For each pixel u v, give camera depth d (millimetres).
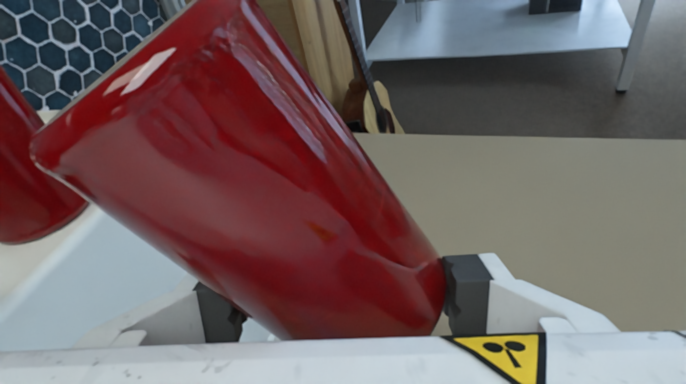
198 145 61
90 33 601
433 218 581
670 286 440
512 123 2140
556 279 471
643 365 59
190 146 61
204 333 107
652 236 492
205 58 59
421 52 2481
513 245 519
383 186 93
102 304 210
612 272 465
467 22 2719
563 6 2523
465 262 109
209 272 77
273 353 66
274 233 72
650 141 623
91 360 67
